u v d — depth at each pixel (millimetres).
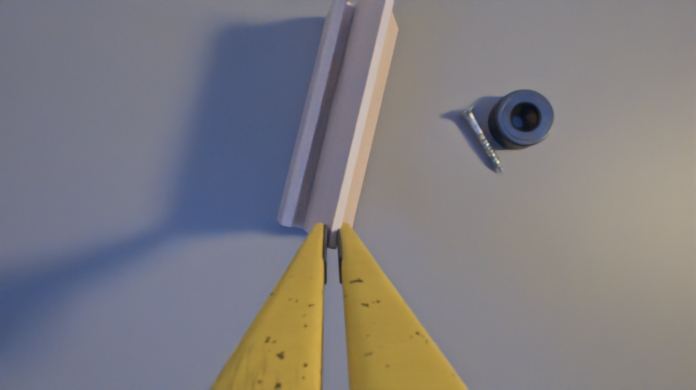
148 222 250
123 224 251
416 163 244
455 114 245
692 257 232
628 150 238
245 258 245
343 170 150
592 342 232
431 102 246
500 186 240
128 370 244
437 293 238
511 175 241
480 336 235
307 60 252
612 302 233
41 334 248
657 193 236
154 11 259
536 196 239
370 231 243
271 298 98
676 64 240
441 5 250
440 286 238
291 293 100
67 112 257
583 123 240
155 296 246
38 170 256
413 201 242
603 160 238
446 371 72
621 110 240
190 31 257
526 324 234
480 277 237
